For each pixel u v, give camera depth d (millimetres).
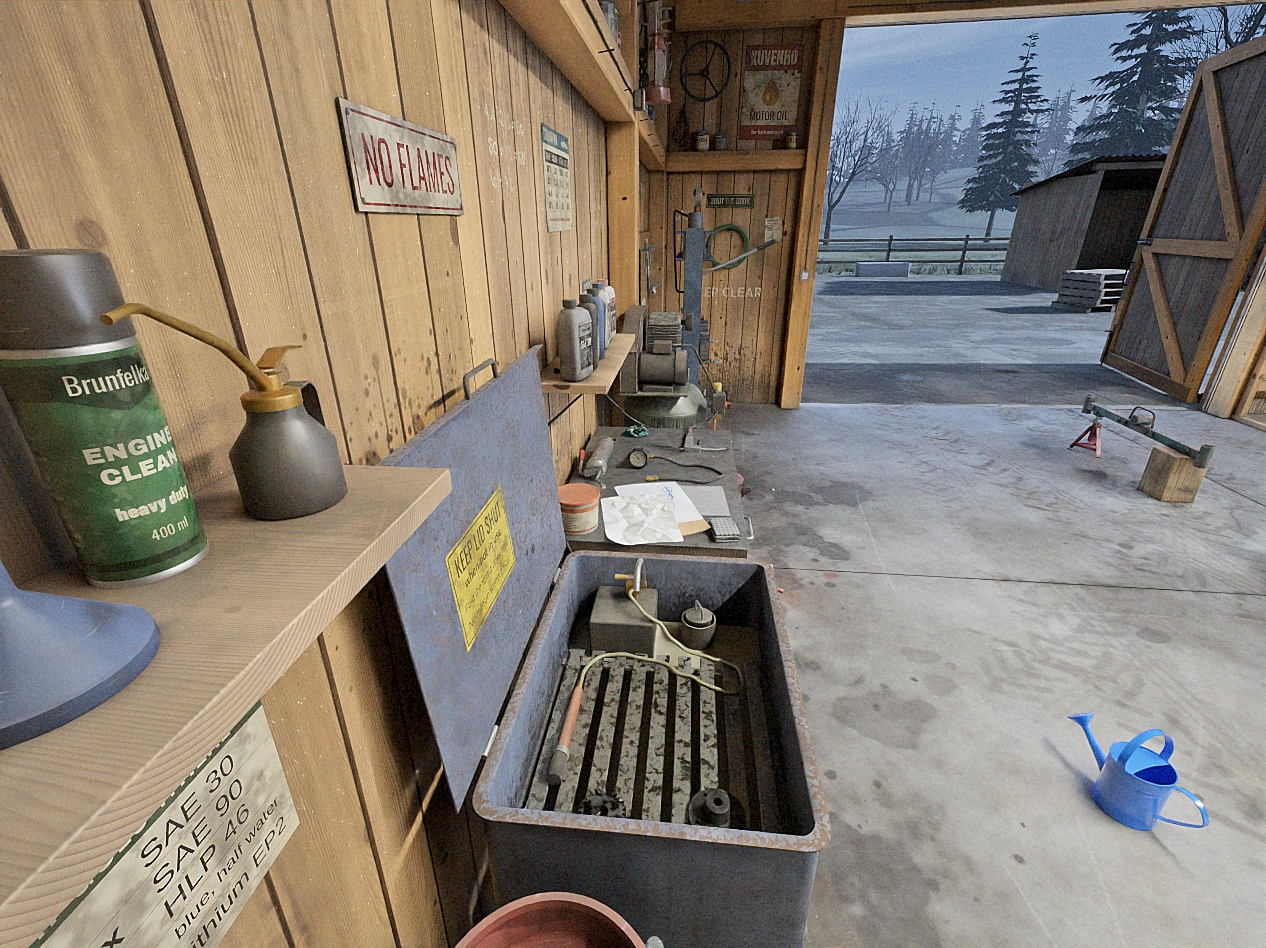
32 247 385
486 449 1021
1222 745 2047
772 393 5839
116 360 344
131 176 449
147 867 478
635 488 1903
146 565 378
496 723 1374
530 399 1292
